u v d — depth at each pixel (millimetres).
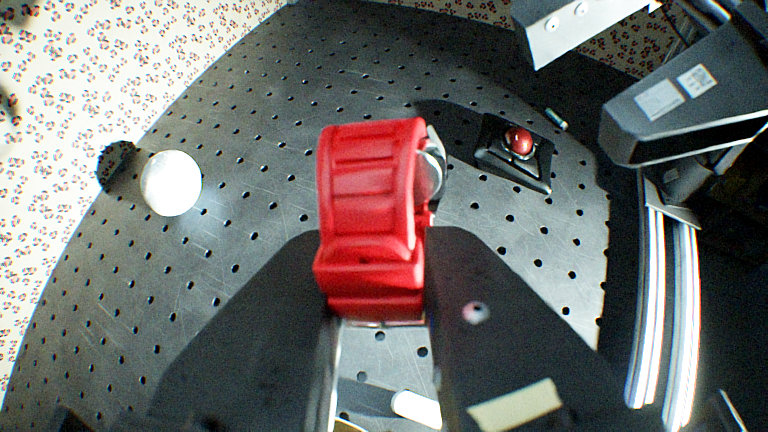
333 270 72
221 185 480
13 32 193
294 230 434
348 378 341
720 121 62
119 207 455
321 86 585
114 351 334
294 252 94
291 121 538
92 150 432
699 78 65
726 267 1223
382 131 81
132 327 355
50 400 272
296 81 596
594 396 50
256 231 433
